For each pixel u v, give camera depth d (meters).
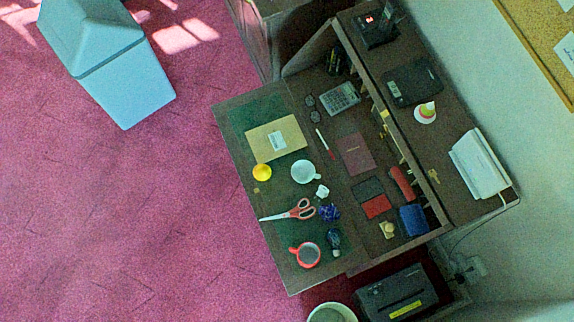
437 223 1.606
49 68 2.653
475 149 1.261
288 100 1.767
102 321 2.188
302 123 1.735
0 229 2.336
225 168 2.450
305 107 1.757
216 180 2.427
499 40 1.207
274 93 1.777
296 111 1.751
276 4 1.774
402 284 1.893
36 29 2.743
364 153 1.679
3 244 2.310
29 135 2.511
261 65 2.361
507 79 1.237
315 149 1.699
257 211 1.620
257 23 1.992
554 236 1.310
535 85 1.144
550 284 1.423
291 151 1.691
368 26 1.514
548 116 1.143
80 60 1.866
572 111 1.040
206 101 2.584
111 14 1.898
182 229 2.338
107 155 2.473
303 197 1.637
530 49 1.090
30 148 2.486
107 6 1.923
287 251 1.572
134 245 2.310
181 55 2.685
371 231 1.596
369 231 1.596
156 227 2.341
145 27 2.750
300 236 1.590
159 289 2.238
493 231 1.636
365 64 1.503
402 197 1.631
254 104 1.761
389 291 1.883
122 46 1.962
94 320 2.189
